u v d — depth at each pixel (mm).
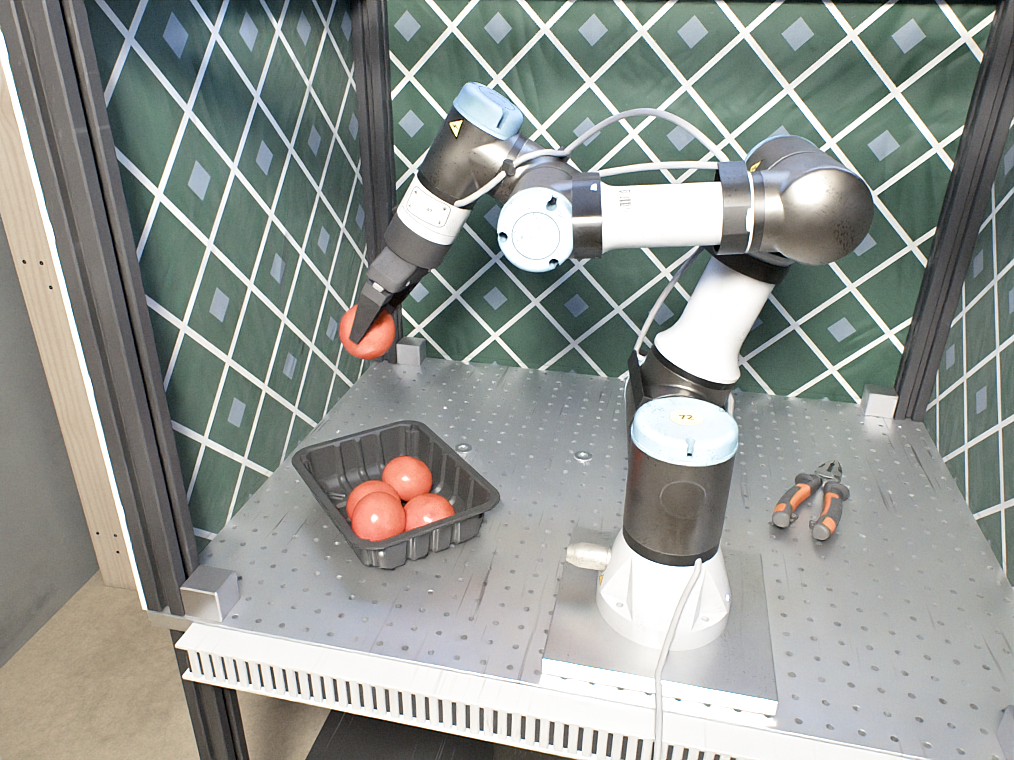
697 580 684
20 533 1623
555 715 656
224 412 853
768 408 1156
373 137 1129
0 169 1393
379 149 1126
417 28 1079
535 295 1213
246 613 756
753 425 1109
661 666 657
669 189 598
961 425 983
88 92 559
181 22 710
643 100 1054
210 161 777
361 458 967
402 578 805
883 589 800
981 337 952
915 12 943
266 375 936
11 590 1614
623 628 709
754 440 1070
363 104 1102
